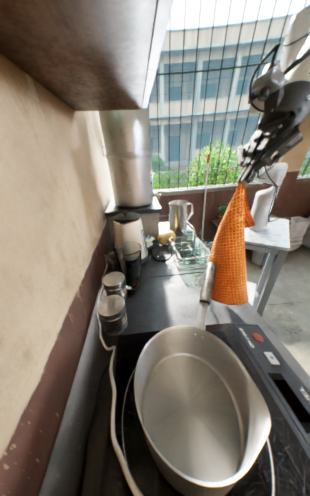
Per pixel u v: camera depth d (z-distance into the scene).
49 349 0.317
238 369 0.267
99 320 0.518
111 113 0.690
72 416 0.343
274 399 0.301
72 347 0.405
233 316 0.510
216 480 0.233
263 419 0.215
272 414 0.283
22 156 0.297
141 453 0.255
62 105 0.501
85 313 0.499
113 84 0.396
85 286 0.517
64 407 0.359
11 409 0.235
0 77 0.279
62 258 0.390
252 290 1.247
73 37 0.249
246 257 2.190
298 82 0.331
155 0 0.201
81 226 0.532
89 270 0.566
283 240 0.852
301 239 2.160
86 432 0.319
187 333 0.323
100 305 0.464
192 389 0.306
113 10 0.210
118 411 0.292
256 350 0.371
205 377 0.321
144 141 0.760
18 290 0.254
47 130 0.393
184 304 0.558
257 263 2.034
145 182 0.836
